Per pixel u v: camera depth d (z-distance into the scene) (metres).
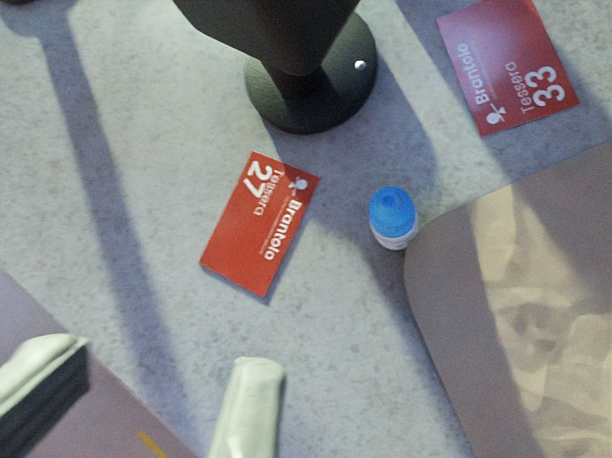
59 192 0.306
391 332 0.221
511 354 0.202
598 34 0.218
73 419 1.121
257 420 0.076
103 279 0.280
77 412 1.122
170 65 0.297
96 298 0.279
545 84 0.220
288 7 0.145
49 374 0.083
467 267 0.215
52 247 0.298
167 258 0.269
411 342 0.217
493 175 0.220
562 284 0.201
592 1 0.221
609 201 0.202
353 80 0.240
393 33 0.251
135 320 0.267
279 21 0.149
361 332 0.225
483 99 0.228
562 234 0.205
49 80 0.330
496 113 0.224
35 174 0.316
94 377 1.126
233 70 0.280
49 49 0.336
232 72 0.280
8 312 1.254
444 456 0.203
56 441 1.124
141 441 1.052
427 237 0.212
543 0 0.229
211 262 0.258
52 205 0.305
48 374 0.083
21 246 0.307
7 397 0.074
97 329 0.274
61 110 0.320
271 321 0.241
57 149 0.314
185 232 0.268
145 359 0.260
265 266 0.247
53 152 0.314
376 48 0.253
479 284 0.212
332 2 0.164
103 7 0.327
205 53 0.290
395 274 0.225
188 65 0.292
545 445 0.191
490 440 0.198
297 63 0.175
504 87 0.226
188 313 0.257
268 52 0.174
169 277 0.266
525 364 0.200
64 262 0.292
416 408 0.210
